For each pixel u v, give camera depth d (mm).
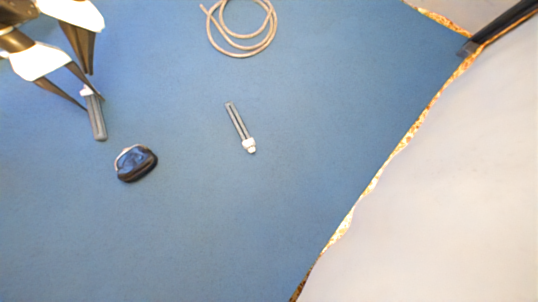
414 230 439
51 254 751
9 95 836
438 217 399
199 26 885
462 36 871
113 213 768
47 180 788
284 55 864
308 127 816
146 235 756
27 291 737
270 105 831
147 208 770
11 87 841
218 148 804
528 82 513
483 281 299
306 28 882
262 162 795
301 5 899
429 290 343
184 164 795
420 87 840
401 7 894
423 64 855
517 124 425
